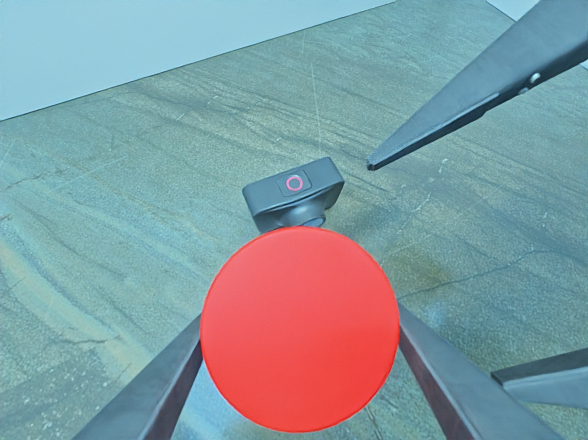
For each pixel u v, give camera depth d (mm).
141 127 281
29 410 174
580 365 63
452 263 218
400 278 213
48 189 247
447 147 271
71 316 199
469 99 83
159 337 193
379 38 351
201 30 299
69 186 249
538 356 189
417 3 388
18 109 282
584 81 316
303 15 341
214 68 323
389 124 285
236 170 258
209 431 170
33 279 211
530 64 76
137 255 220
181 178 253
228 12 296
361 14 375
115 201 242
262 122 285
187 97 301
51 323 197
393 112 293
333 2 345
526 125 285
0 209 238
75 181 251
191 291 208
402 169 259
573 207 242
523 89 84
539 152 269
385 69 324
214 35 311
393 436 169
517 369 72
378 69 324
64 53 258
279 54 336
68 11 233
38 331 195
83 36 254
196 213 237
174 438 168
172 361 69
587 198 246
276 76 317
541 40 76
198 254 221
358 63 329
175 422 62
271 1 307
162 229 230
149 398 58
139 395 59
